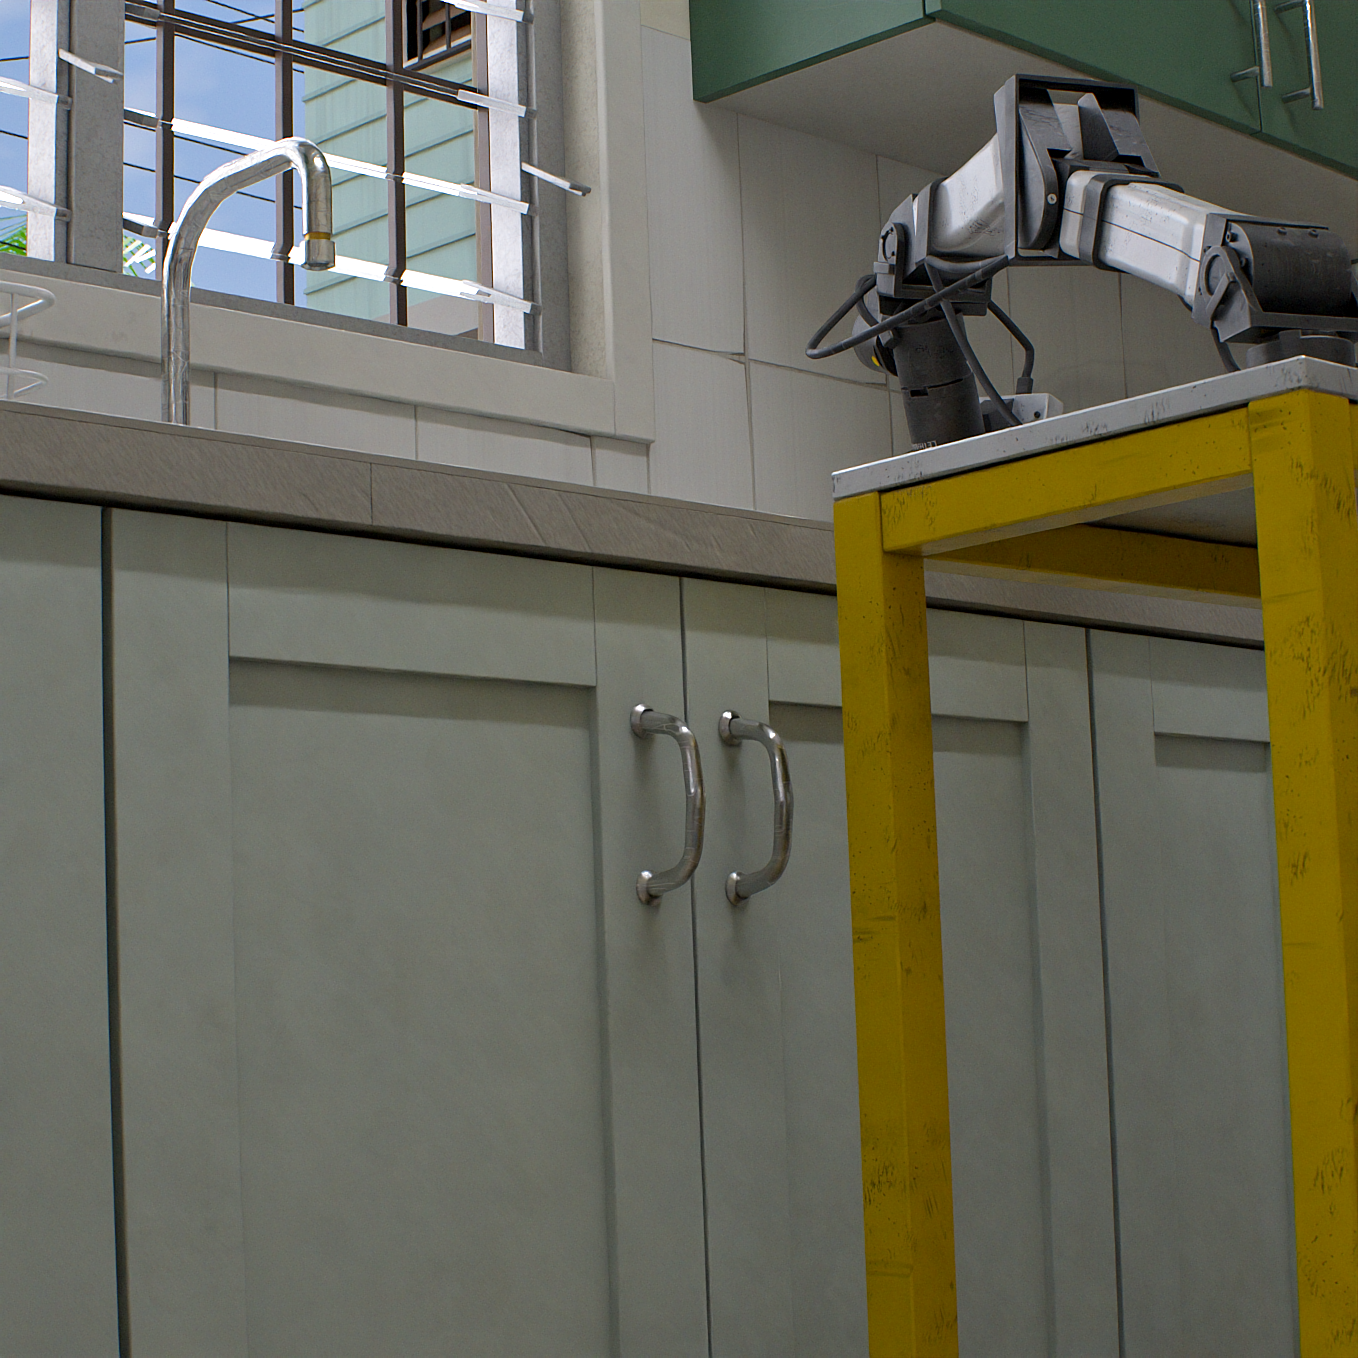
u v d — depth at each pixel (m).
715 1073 1.589
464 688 1.496
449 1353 1.435
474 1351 1.447
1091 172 1.751
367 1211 1.408
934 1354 1.437
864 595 1.485
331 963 1.410
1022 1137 1.797
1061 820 1.851
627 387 2.392
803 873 1.673
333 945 1.412
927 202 1.972
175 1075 1.324
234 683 1.386
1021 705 1.834
